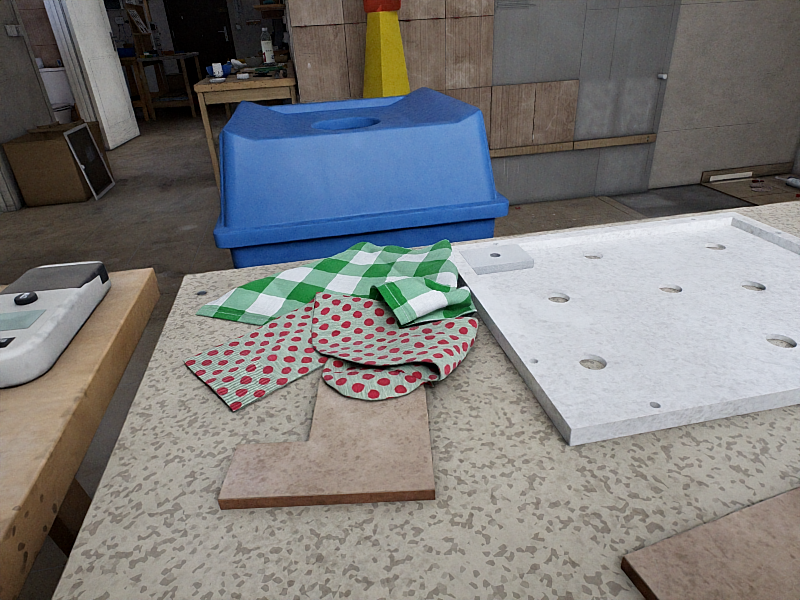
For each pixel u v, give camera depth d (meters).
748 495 0.251
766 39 2.948
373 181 0.875
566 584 0.216
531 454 0.281
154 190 3.827
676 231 0.541
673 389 0.317
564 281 0.453
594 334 0.376
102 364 0.351
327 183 0.863
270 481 0.264
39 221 3.298
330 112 1.185
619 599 0.209
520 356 0.342
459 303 0.395
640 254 0.495
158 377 0.363
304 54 2.513
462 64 2.670
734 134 3.183
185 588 0.223
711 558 0.215
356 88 2.627
